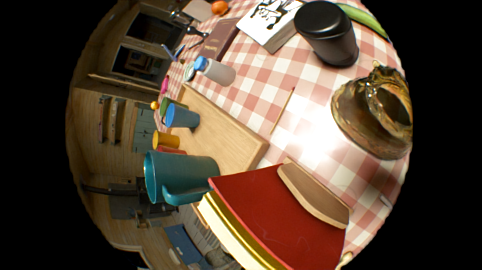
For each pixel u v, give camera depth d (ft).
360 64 0.493
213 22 1.729
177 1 9.285
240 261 0.239
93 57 5.177
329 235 0.278
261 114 0.936
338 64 0.553
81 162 3.809
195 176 0.897
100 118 4.817
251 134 0.849
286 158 0.739
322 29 0.388
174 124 1.184
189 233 5.787
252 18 0.937
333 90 0.621
